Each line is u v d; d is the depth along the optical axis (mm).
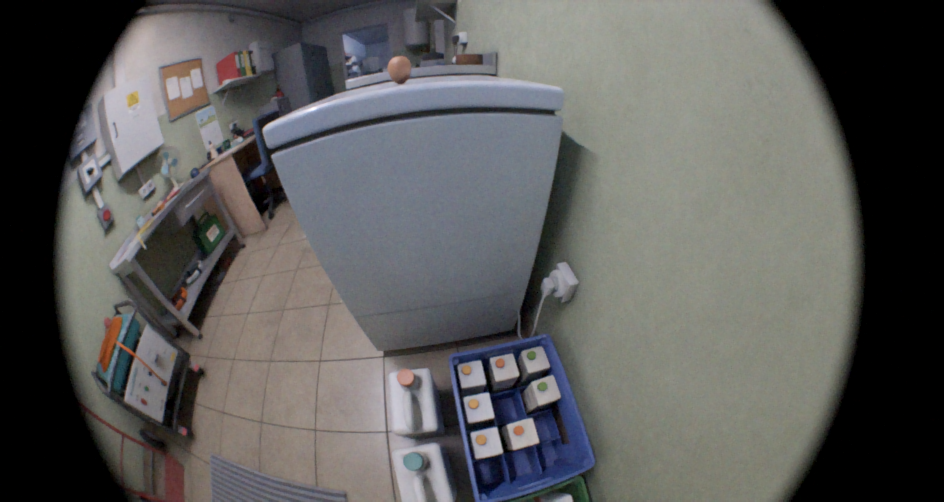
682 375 220
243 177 1372
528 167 419
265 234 1516
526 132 368
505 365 611
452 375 563
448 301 672
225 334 869
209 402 577
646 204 286
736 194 126
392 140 342
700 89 123
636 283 334
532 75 513
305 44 1899
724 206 148
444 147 368
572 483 436
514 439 466
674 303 249
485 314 760
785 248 66
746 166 102
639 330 328
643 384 306
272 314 991
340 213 415
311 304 1045
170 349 477
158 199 651
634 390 328
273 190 2110
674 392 230
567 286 532
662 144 223
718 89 98
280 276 1184
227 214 1196
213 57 753
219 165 1046
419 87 291
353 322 979
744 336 121
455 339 851
